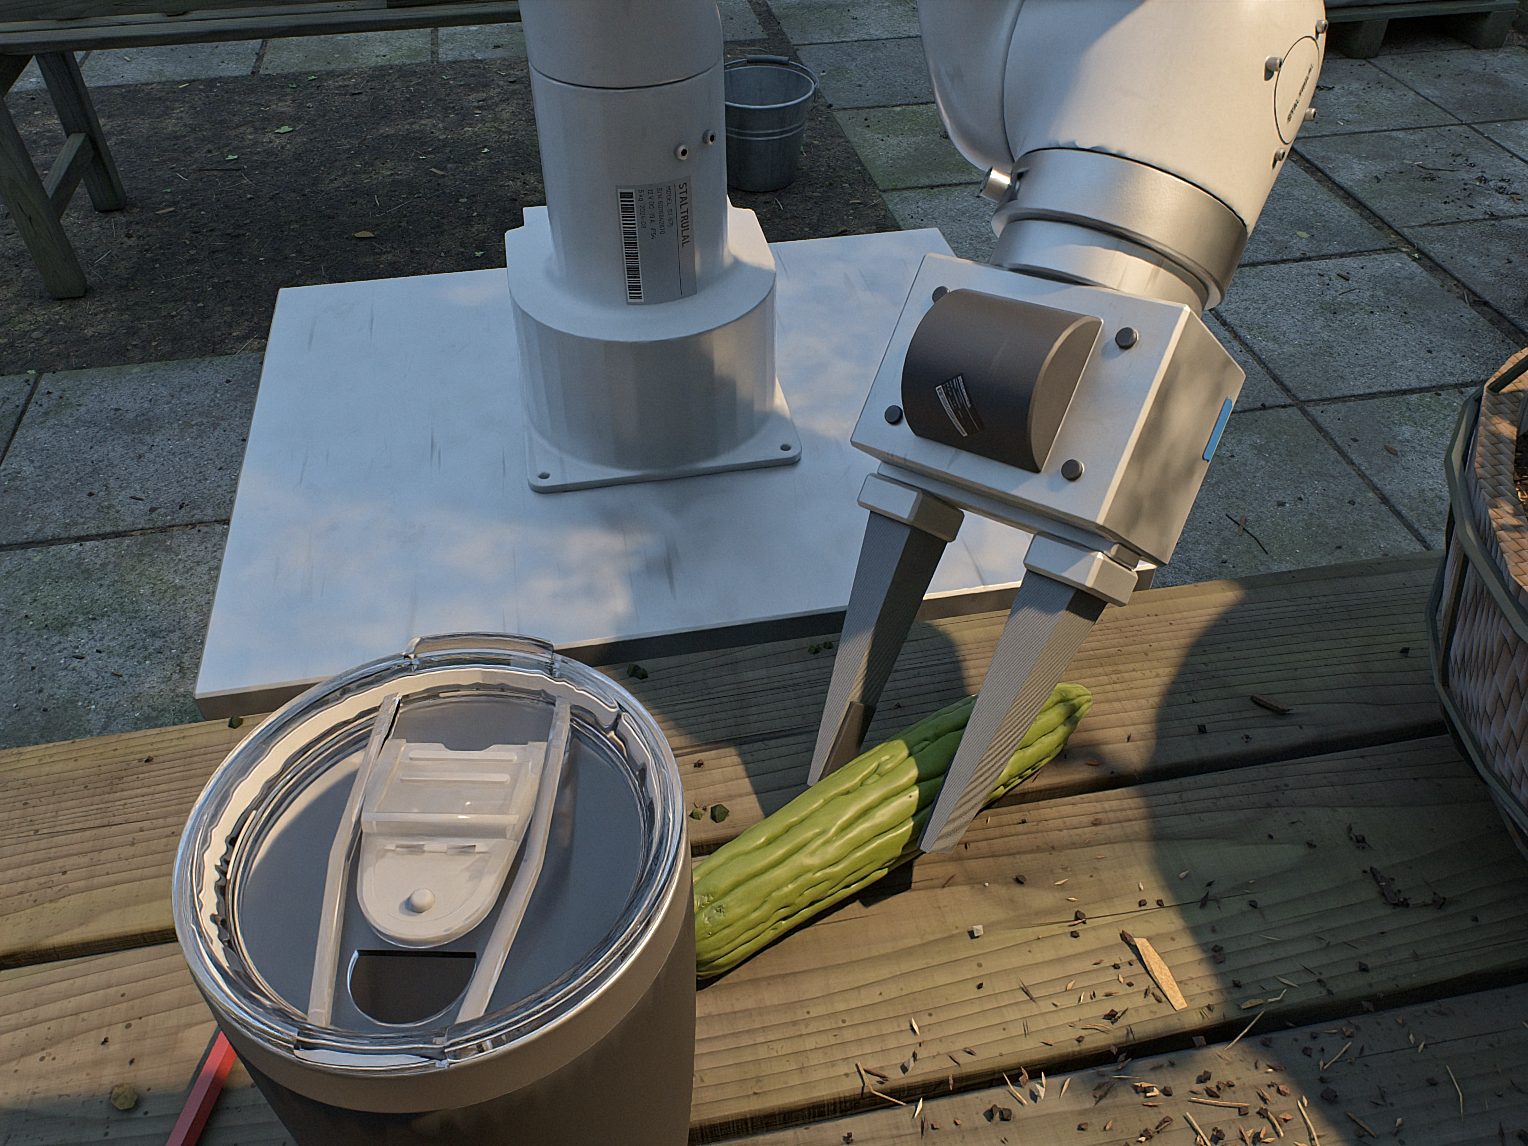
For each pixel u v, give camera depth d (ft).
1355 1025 1.214
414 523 1.800
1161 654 1.596
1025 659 1.217
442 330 2.207
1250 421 6.426
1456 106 9.568
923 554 1.354
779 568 1.723
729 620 1.645
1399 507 5.886
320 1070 0.616
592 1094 0.697
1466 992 1.279
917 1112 1.147
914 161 8.868
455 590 1.691
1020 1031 1.210
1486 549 1.111
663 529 1.788
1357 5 10.181
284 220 8.220
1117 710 1.524
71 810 1.415
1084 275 1.186
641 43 1.514
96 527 5.805
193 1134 1.119
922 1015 1.223
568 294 1.783
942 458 1.243
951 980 1.252
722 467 1.881
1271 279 7.542
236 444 6.300
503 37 10.865
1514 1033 1.207
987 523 1.795
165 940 1.316
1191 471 1.253
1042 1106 1.155
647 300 1.746
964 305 1.200
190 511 5.892
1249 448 6.247
